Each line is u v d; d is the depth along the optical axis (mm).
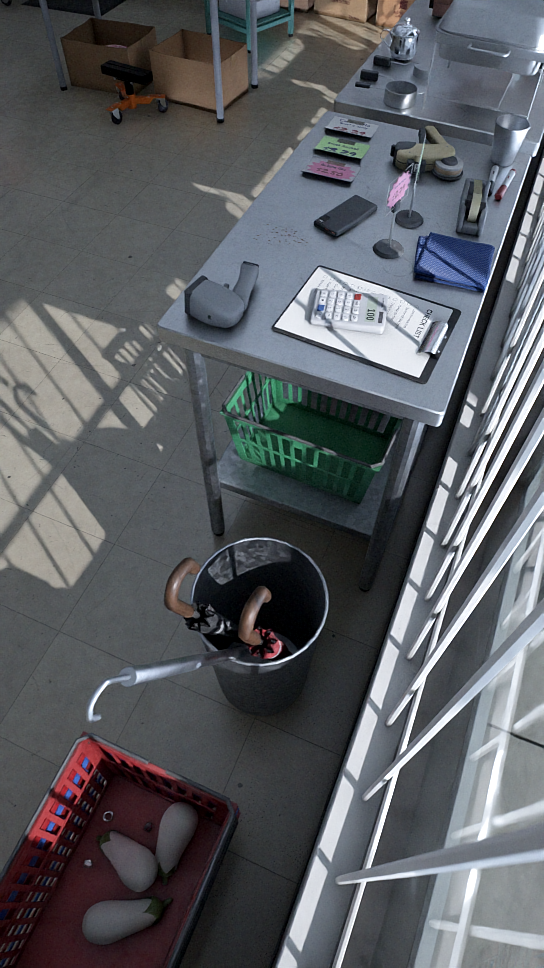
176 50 3552
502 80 1769
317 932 894
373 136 1632
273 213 1422
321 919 903
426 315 1221
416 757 1006
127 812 1353
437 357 1157
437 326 1188
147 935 1225
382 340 1179
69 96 3576
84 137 3300
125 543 1901
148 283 2603
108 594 1805
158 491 2011
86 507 1973
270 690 1387
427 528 1286
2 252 2719
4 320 2466
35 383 2273
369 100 1773
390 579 1843
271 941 1340
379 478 1733
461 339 1190
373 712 1075
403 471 1302
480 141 1703
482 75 1785
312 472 1737
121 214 2888
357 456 1771
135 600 1796
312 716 1618
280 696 1468
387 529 1509
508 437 773
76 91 3613
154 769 1189
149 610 1779
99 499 1991
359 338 1182
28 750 1559
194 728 1597
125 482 2029
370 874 605
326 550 1896
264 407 1819
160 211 2904
